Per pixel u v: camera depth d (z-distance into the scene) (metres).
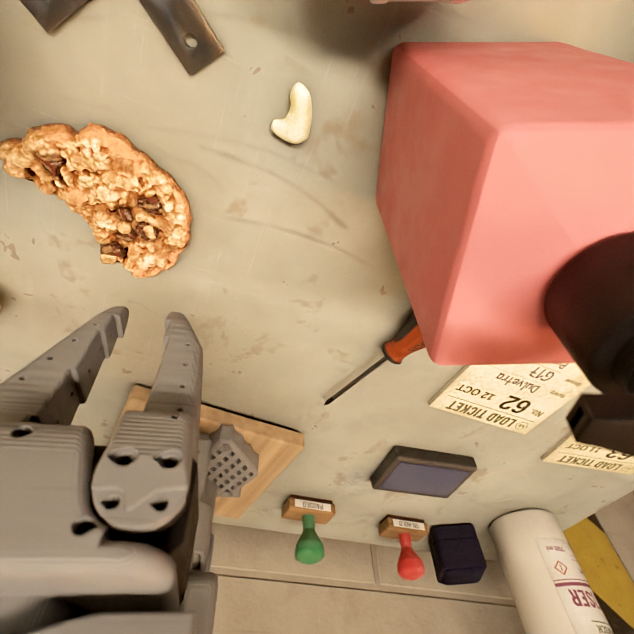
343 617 0.478
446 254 0.124
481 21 0.187
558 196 0.101
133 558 0.081
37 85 0.196
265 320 0.291
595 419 0.076
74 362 0.132
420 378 0.335
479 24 0.187
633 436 0.076
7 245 0.247
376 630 0.482
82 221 0.239
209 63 0.193
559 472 0.437
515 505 0.480
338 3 0.181
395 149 0.185
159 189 0.218
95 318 0.151
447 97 0.123
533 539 0.458
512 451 0.408
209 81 0.197
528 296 0.117
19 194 0.228
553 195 0.100
